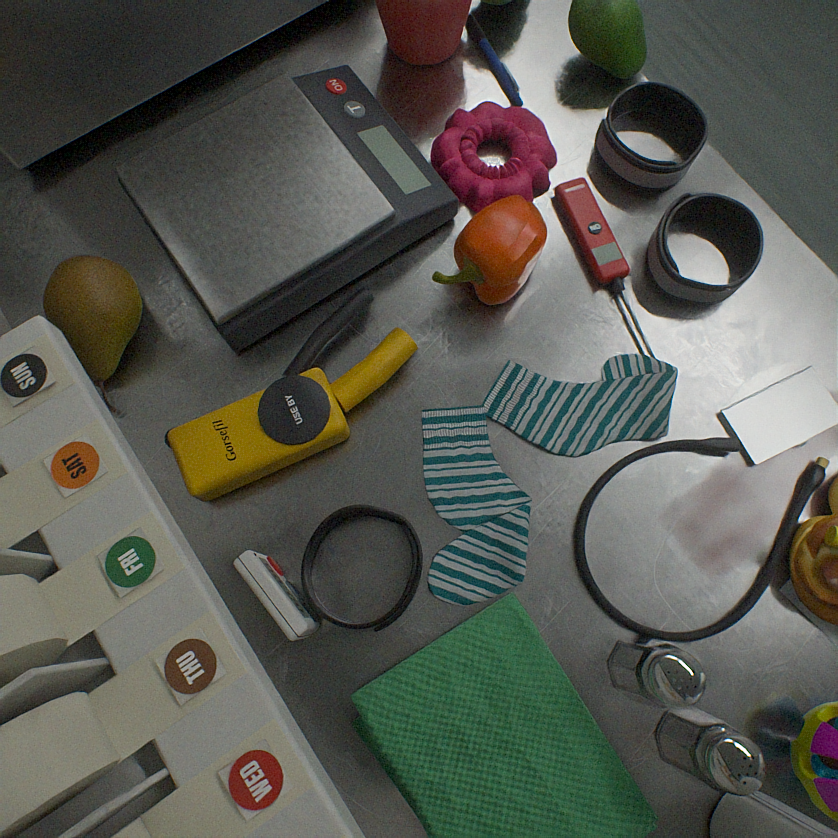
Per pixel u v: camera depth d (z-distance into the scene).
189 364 0.615
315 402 0.558
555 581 0.562
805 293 0.632
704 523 0.574
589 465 0.588
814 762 0.522
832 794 0.462
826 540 0.520
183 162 0.597
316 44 0.711
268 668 0.545
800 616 0.554
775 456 0.590
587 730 0.519
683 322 0.624
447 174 0.655
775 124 1.721
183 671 0.259
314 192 0.588
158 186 0.591
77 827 0.203
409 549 0.570
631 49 0.658
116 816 0.261
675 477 0.585
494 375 0.611
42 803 0.209
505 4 0.724
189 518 0.577
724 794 0.519
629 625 0.545
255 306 0.576
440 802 0.505
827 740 0.471
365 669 0.544
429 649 0.527
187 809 0.248
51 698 0.255
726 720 0.533
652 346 0.618
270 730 0.255
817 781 0.470
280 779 0.248
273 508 0.579
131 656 0.263
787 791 0.519
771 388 0.599
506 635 0.521
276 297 0.578
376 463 0.590
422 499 0.581
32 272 0.641
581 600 0.558
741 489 0.582
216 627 0.265
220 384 0.610
